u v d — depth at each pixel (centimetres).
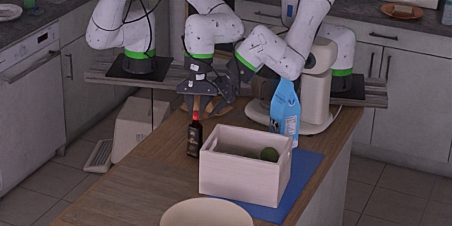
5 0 418.5
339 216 338.1
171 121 302.8
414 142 441.1
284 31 283.6
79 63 444.5
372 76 435.2
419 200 425.8
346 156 324.3
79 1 423.8
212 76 332.2
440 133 432.4
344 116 312.0
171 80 326.6
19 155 406.4
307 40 272.1
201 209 240.9
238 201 254.5
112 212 246.6
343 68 318.0
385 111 440.6
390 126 443.1
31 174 434.9
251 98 323.4
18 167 407.8
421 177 447.3
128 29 317.9
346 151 322.0
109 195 255.1
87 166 439.8
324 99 295.2
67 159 450.6
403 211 415.8
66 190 421.8
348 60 317.3
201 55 263.6
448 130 429.8
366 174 448.0
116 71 331.2
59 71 424.9
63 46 426.0
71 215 244.4
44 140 425.4
